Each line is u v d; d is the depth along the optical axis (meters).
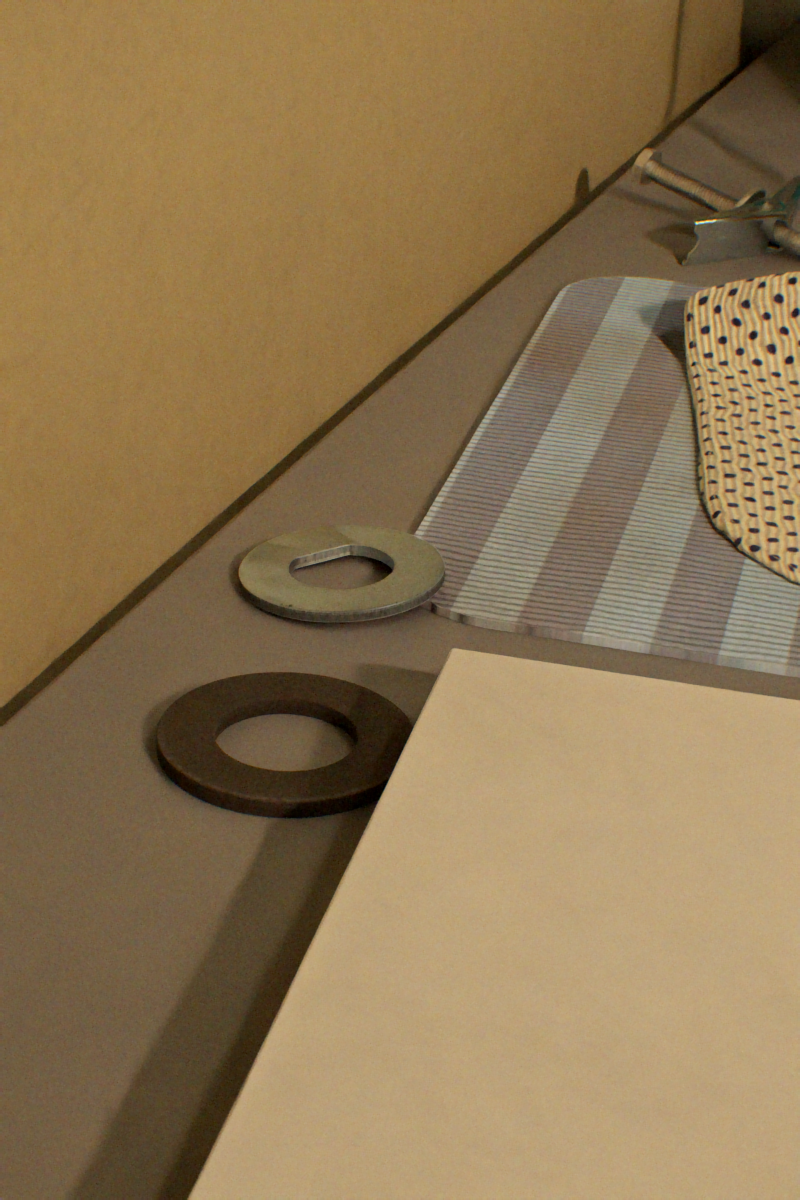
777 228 0.836
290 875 0.473
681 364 0.731
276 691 0.531
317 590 0.575
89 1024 0.426
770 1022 0.398
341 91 0.660
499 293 0.789
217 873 0.472
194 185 0.583
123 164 0.543
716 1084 0.382
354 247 0.697
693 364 0.723
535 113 0.838
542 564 0.599
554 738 0.482
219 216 0.601
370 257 0.711
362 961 0.410
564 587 0.588
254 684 0.534
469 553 0.603
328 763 0.513
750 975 0.410
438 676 0.504
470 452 0.661
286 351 0.664
